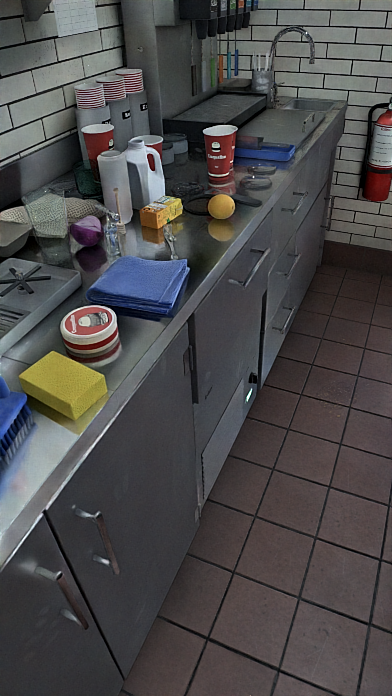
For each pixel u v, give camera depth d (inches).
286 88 89.11
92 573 30.37
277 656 46.95
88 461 26.55
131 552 36.07
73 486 25.61
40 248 42.32
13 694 24.41
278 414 73.08
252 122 72.33
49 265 37.35
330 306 95.33
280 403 74.88
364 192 90.26
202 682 45.33
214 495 62.25
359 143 89.73
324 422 71.46
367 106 85.38
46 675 27.50
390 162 84.68
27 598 23.73
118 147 59.91
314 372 80.24
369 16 76.70
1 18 44.82
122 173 42.48
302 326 90.43
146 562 39.91
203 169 57.33
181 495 44.86
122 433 29.82
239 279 46.10
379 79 81.82
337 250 104.91
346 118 87.97
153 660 47.05
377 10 75.82
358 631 48.44
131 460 32.08
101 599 32.72
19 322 31.38
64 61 54.43
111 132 49.79
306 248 79.43
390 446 67.41
